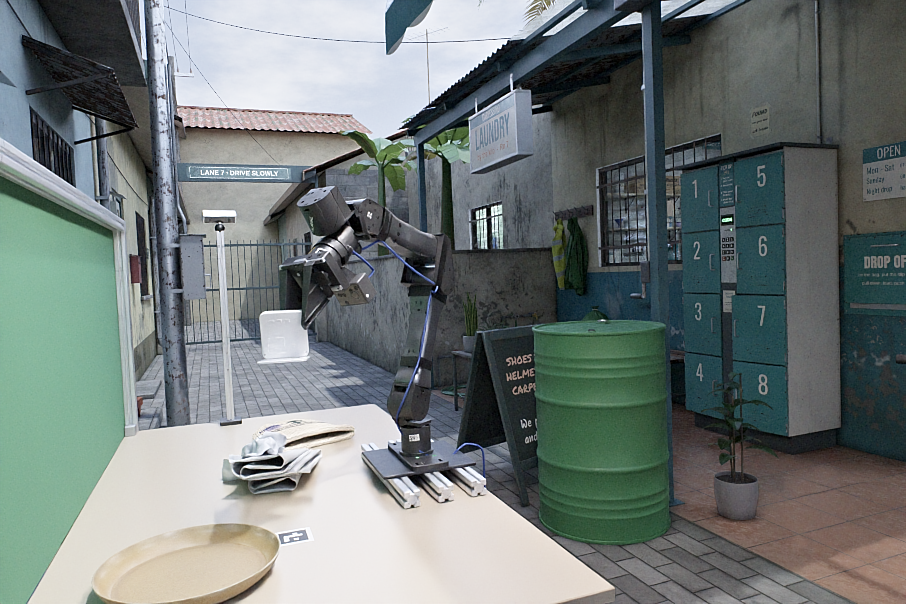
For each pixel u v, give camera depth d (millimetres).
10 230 847
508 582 829
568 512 2685
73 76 3778
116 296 1718
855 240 3665
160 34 4087
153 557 931
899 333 3482
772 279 3699
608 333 2569
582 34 3445
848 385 3780
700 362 4281
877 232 3566
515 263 6712
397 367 7152
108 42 4354
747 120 4371
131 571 890
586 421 2617
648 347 2623
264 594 823
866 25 3558
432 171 10392
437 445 1368
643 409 2616
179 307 4175
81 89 4052
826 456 3650
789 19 4017
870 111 3564
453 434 4495
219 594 781
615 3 2970
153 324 9996
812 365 3723
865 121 3595
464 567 876
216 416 5415
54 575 901
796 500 3007
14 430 816
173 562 912
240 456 1400
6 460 780
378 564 896
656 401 2648
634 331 2581
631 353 2588
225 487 1257
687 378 4410
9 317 823
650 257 3019
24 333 882
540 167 7078
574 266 6268
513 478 3496
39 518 901
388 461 1265
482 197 8591
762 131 4258
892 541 2534
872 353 3631
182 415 4182
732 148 4508
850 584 2216
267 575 876
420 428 1259
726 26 4497
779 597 2151
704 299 4214
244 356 9608
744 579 2283
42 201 1017
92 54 4566
